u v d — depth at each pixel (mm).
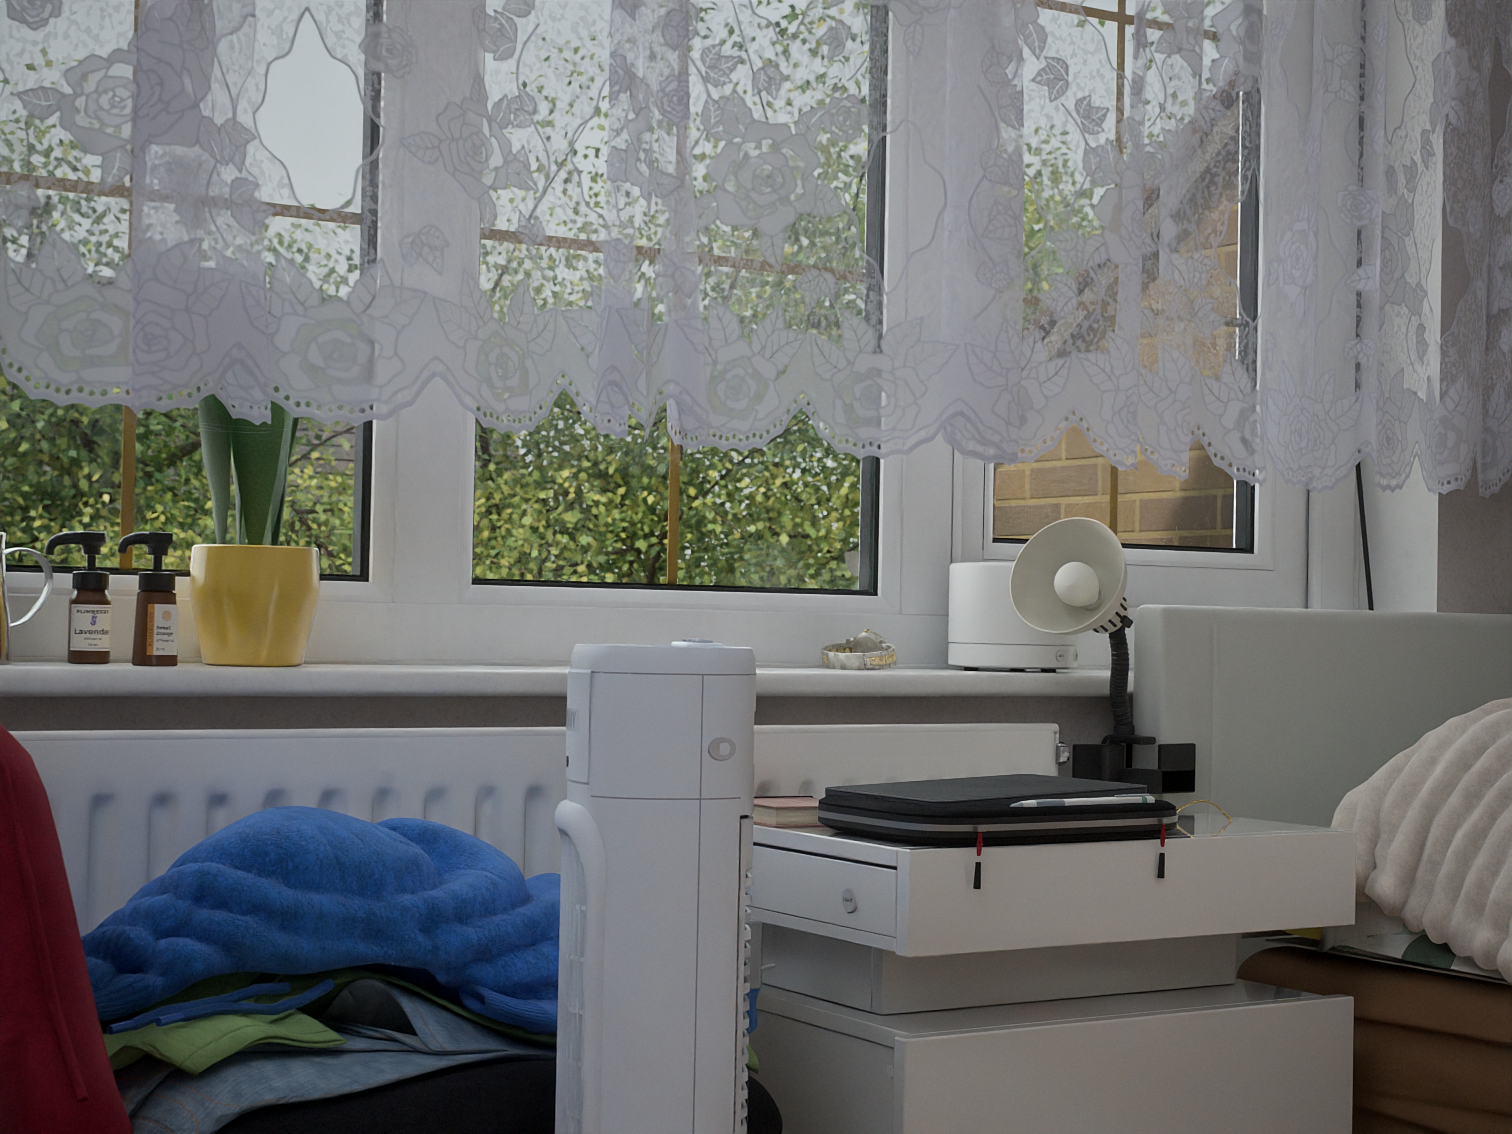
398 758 2015
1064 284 2429
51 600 2070
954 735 2334
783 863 2062
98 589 2020
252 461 2080
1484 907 2151
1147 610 2480
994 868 1947
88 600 2011
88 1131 1282
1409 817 2238
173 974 1641
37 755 1851
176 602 2130
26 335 1869
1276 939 2409
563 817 1632
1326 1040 2151
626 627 2379
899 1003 2023
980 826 1924
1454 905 2176
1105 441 2434
